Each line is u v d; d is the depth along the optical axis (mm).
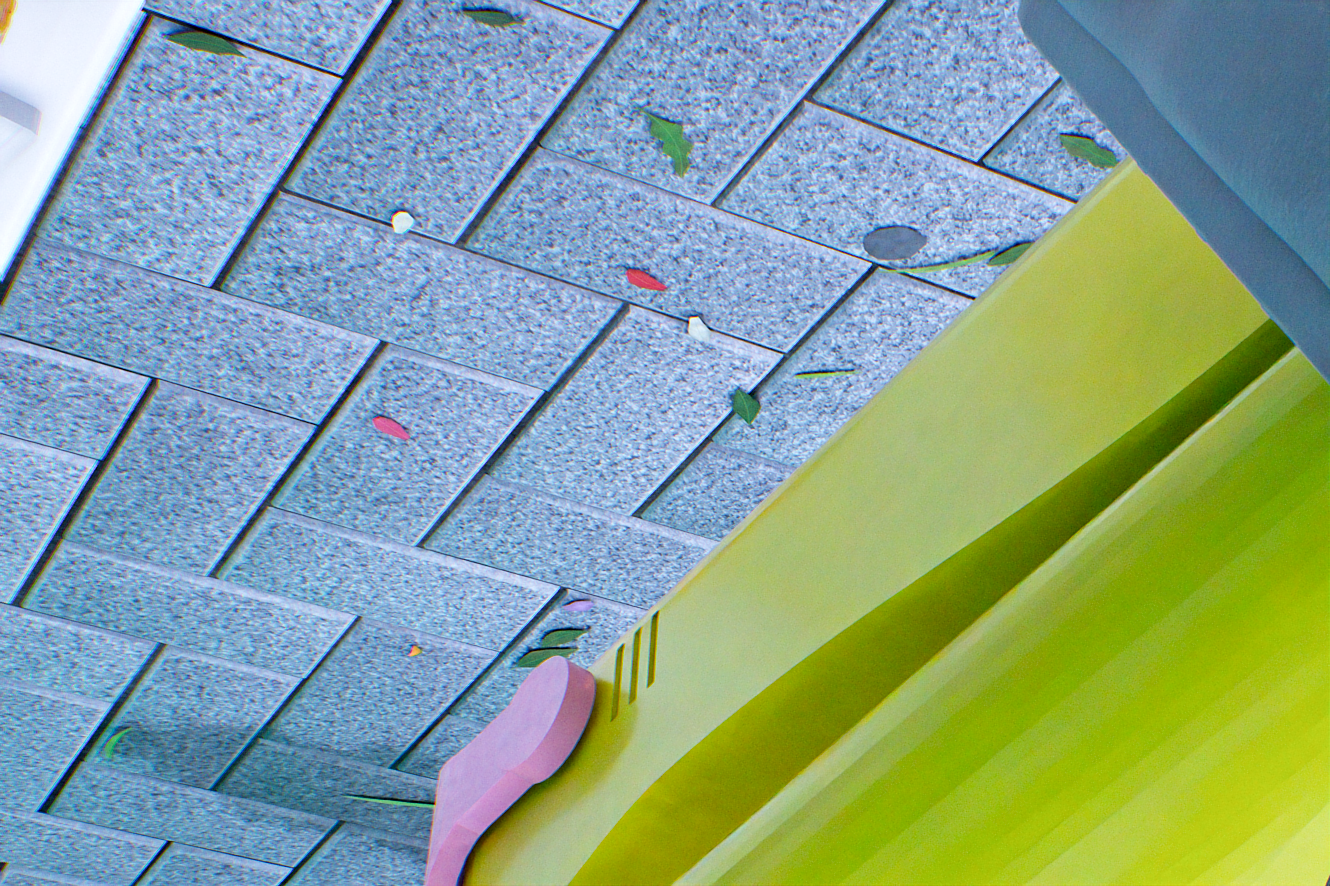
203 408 1786
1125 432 154
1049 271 169
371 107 1534
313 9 1463
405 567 1970
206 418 1796
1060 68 138
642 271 1677
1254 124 115
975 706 154
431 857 197
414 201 1609
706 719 178
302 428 1813
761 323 1728
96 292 1675
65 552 1938
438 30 1480
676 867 185
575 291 1695
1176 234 159
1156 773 150
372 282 1676
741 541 186
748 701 175
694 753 178
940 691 157
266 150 1563
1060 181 1611
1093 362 160
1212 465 146
